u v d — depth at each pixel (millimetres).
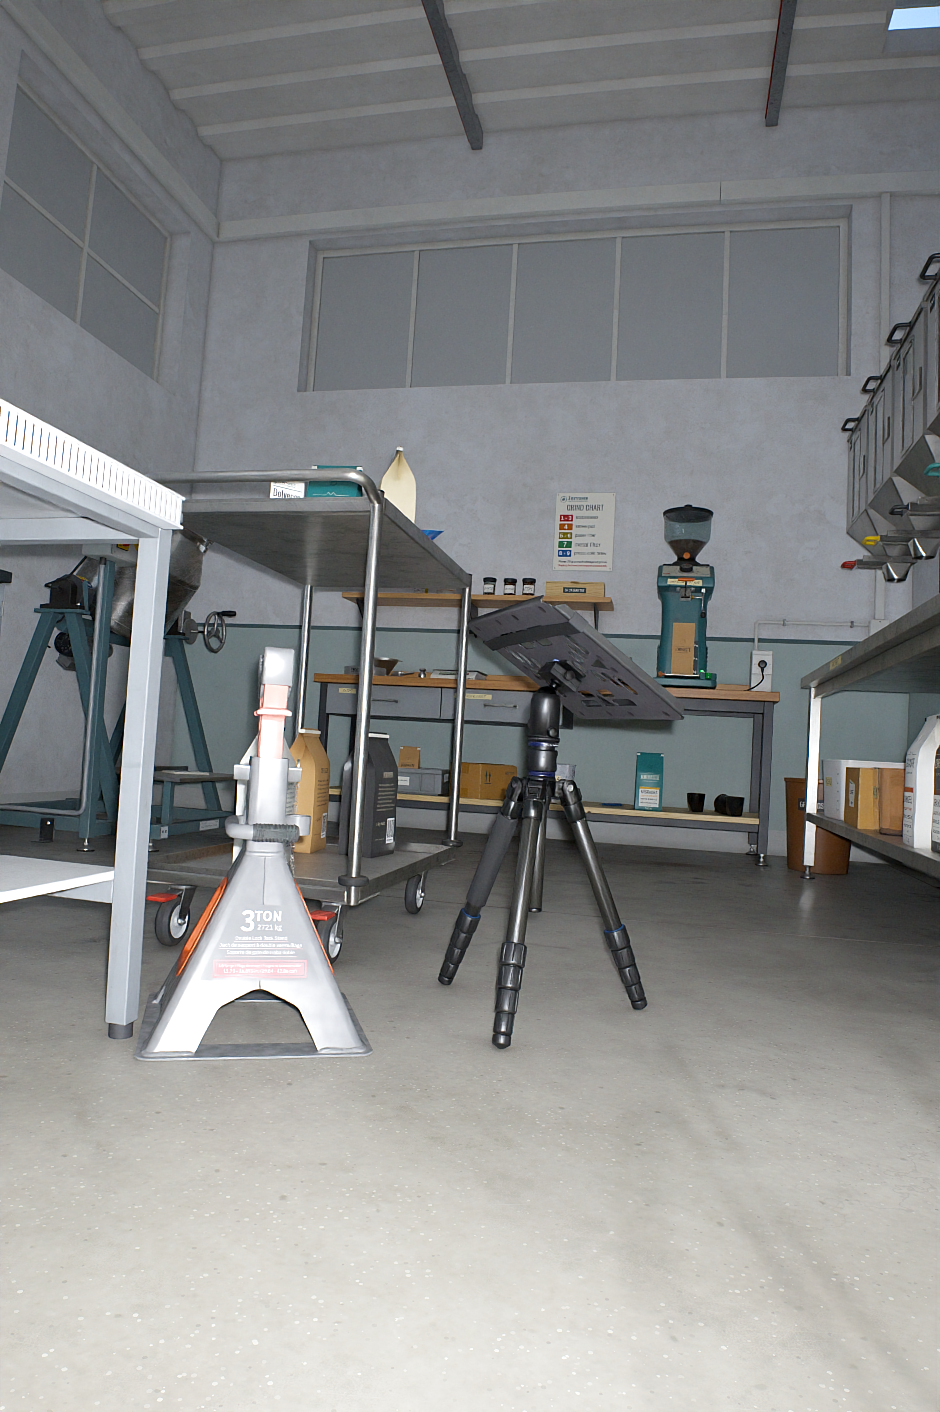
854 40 3980
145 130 4423
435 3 3831
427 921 2188
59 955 1633
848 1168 935
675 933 2207
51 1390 544
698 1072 1218
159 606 1250
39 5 3614
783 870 3672
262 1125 970
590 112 4610
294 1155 903
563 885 2922
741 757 4334
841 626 4267
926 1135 1029
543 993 1587
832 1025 1471
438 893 2619
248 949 1229
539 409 4662
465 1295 681
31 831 3481
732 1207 842
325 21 4077
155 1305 642
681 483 4477
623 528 4528
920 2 4047
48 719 3983
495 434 4707
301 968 1239
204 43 4229
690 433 4481
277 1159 892
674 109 4542
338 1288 680
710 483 4445
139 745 1228
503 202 4724
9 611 3708
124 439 4430
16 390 3671
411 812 4685
